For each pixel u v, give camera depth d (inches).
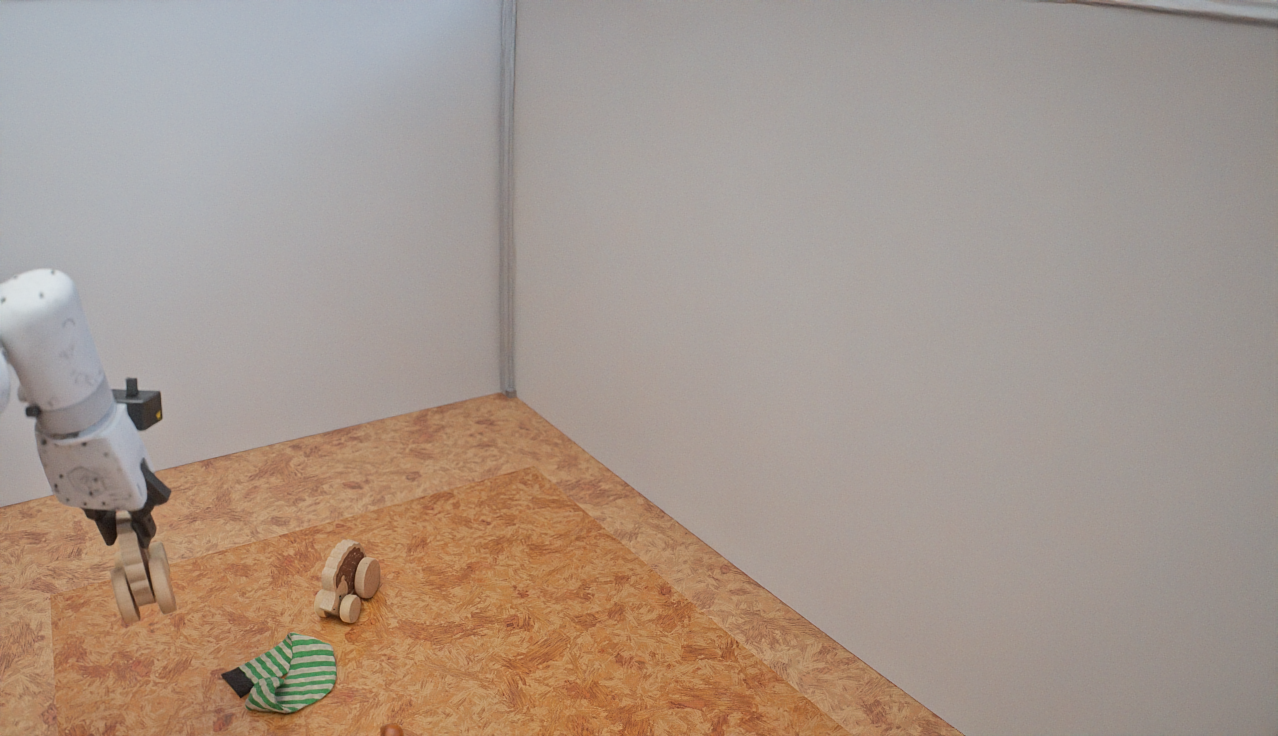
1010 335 32.77
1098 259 28.86
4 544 46.02
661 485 56.25
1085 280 29.48
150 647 39.76
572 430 65.00
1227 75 23.31
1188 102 24.65
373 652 41.81
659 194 50.32
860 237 38.39
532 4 58.09
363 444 62.64
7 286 22.95
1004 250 32.23
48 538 47.26
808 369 42.92
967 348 34.67
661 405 54.44
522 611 46.03
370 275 61.86
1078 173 28.80
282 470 58.14
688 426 52.46
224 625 42.26
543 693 40.18
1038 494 32.88
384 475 58.67
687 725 38.69
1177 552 27.90
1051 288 30.79
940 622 38.43
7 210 44.48
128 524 29.73
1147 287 27.41
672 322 51.75
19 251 45.73
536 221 63.42
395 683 39.87
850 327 40.02
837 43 36.94
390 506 54.97
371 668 40.68
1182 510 27.55
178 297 53.45
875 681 41.88
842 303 40.14
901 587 40.20
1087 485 30.87
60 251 47.40
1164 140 25.70
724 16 42.58
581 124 55.82
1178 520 27.73
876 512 40.78
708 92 44.90
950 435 36.24
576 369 62.65
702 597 48.20
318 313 60.35
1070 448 31.29
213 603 43.83
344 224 59.19
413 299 64.75
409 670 40.85
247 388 58.83
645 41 48.43
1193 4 23.03
